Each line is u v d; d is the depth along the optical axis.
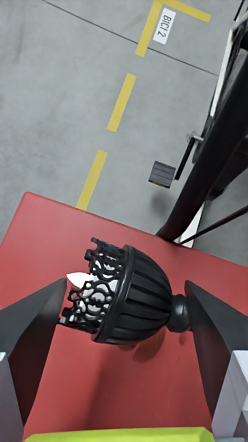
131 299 0.107
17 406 0.078
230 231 1.175
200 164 0.185
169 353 0.262
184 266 0.279
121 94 1.226
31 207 0.270
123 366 0.255
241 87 0.141
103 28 1.276
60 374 0.247
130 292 0.107
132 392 0.252
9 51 1.196
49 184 1.115
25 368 0.081
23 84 1.178
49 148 1.142
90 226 0.274
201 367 0.102
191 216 0.226
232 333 0.083
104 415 0.246
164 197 1.166
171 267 0.277
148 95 1.243
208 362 0.094
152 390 0.254
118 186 1.150
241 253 1.163
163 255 0.278
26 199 0.271
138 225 1.130
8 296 0.254
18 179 1.104
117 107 1.213
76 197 1.120
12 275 0.257
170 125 1.230
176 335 0.266
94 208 1.121
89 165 1.151
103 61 1.244
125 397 0.251
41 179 1.115
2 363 0.067
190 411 0.255
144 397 0.252
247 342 0.080
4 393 0.069
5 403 0.070
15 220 0.266
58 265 0.264
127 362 0.256
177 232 0.247
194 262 0.281
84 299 0.105
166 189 1.174
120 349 0.257
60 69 1.211
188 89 1.273
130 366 0.256
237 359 0.071
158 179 0.945
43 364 0.099
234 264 0.286
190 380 0.260
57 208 0.273
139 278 0.112
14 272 0.258
